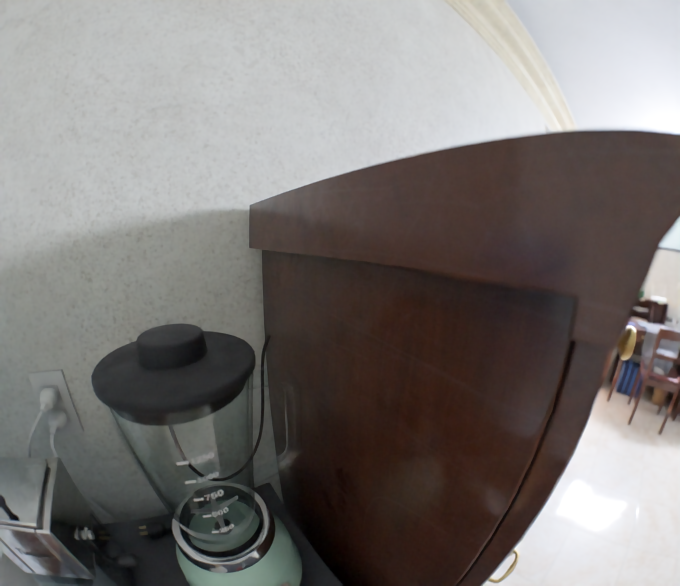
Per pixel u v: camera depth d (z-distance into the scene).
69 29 0.144
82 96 0.217
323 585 0.259
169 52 0.278
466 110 0.753
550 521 0.871
